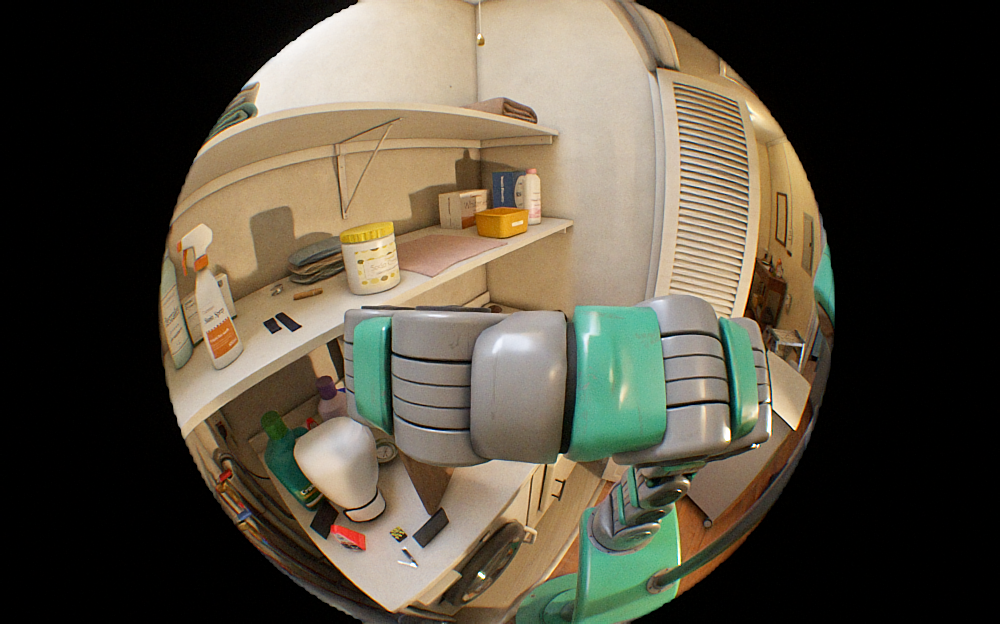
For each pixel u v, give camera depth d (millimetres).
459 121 716
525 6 777
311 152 653
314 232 769
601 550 477
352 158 799
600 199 1097
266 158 537
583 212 1161
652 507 390
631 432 124
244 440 617
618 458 145
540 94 1022
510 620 716
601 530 486
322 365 888
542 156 1152
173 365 282
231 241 534
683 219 833
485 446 146
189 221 366
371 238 509
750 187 632
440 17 779
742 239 735
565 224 1135
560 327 153
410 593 368
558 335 149
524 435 138
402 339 160
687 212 815
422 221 1134
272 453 452
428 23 757
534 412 135
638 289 1151
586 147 1033
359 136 675
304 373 829
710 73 1083
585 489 1457
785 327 2043
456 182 1231
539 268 1385
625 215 1065
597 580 401
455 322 153
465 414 153
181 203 286
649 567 391
